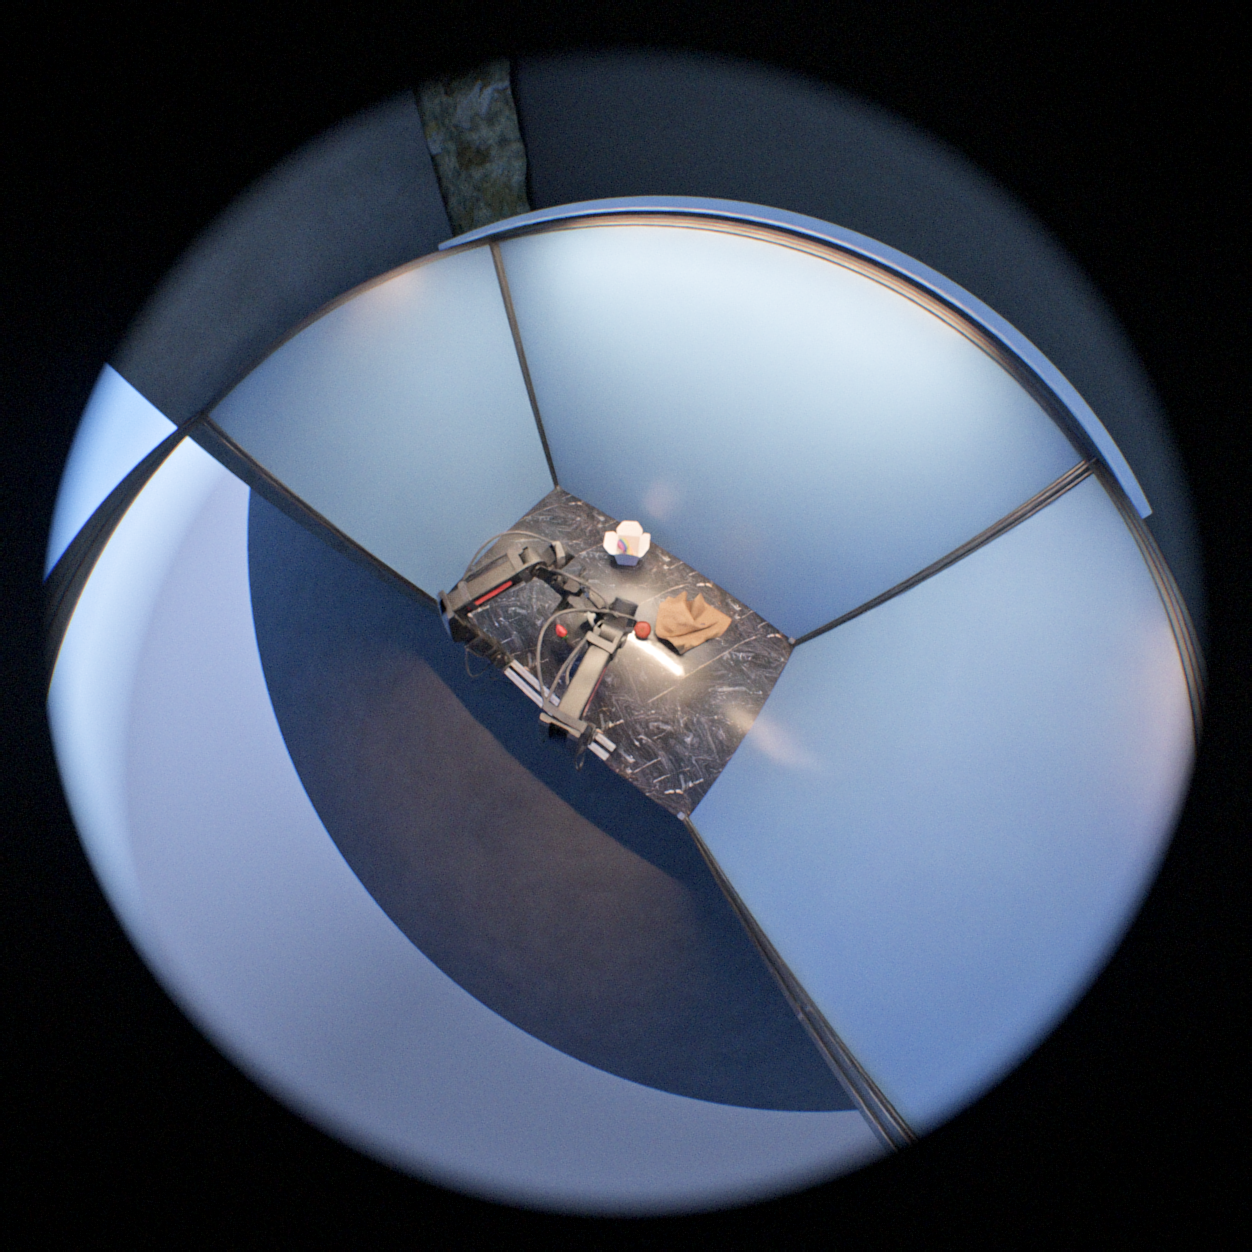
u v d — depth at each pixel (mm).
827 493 497
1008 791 115
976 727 193
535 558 635
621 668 998
